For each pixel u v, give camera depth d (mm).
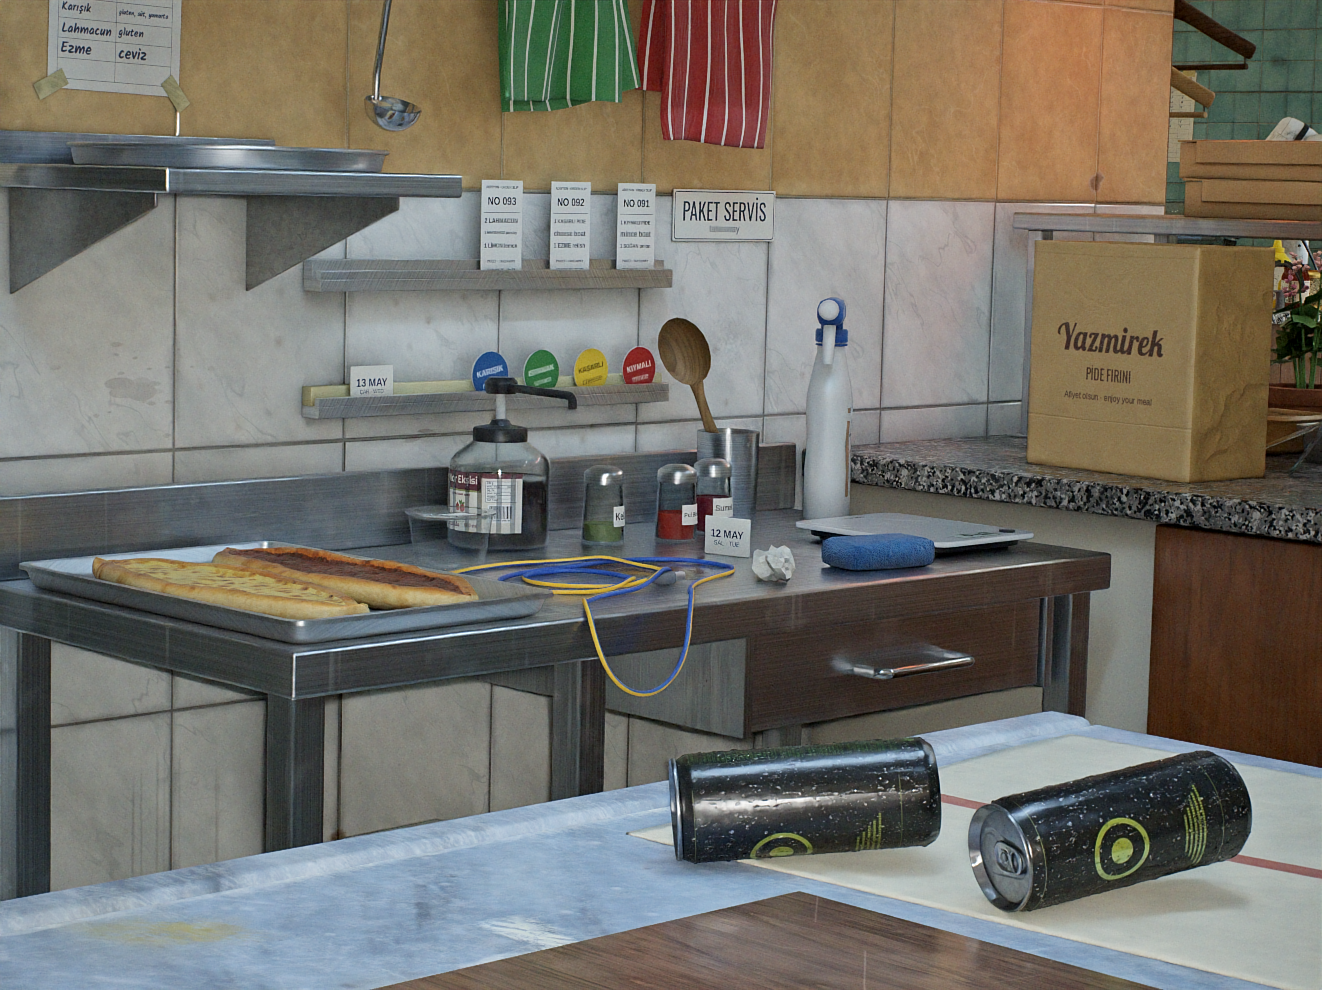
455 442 3043
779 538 3103
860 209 3462
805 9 3360
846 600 2757
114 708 2770
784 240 3372
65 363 2694
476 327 3049
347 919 1252
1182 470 3131
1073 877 1273
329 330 2910
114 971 1162
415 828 1408
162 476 2783
